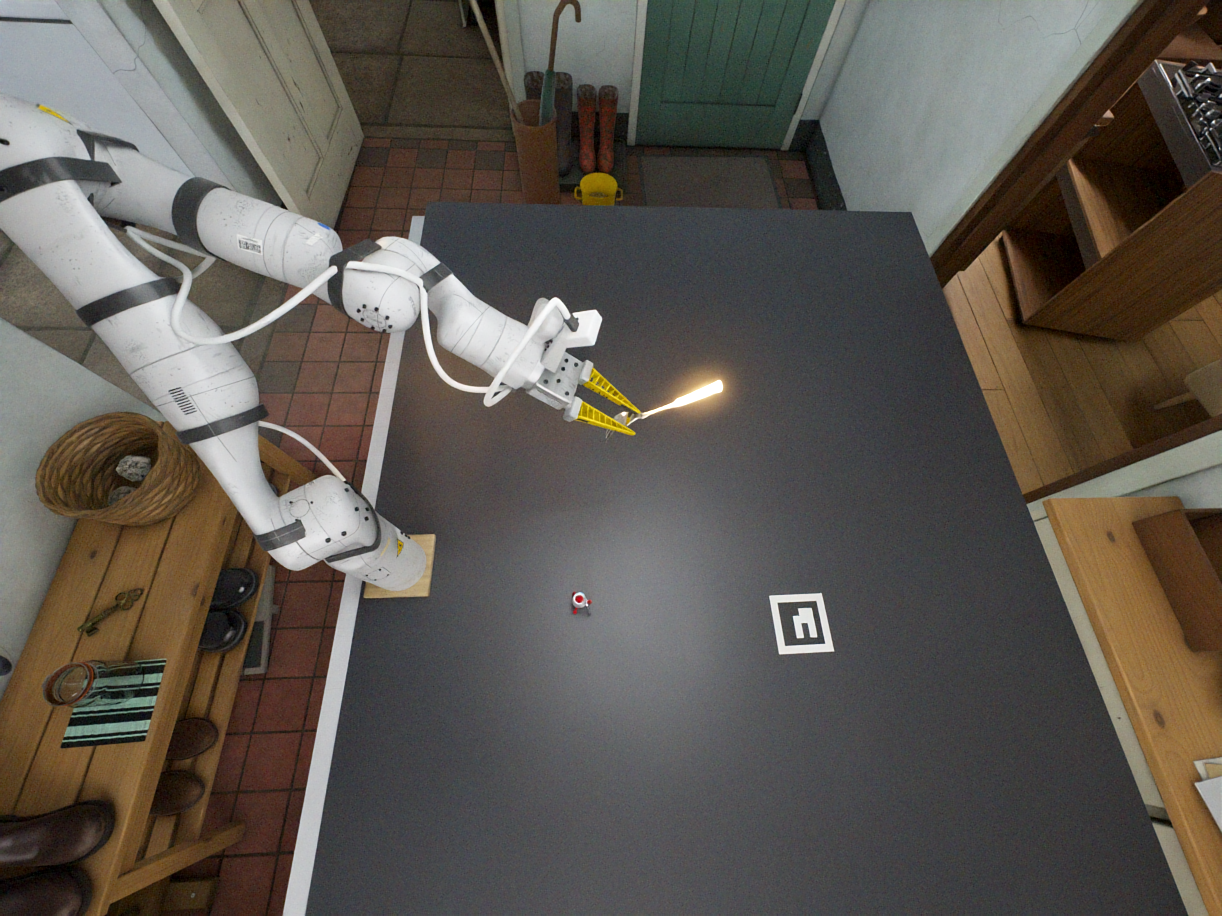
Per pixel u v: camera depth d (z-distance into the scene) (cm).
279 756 147.9
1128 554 97.6
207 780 130.2
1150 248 184.8
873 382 109.8
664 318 114.0
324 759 75.7
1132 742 87.7
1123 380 223.6
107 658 115.6
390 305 49.3
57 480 118.3
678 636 85.6
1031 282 237.1
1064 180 217.8
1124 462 114.3
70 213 42.8
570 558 90.1
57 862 97.2
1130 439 210.8
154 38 152.9
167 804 124.4
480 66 294.1
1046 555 95.4
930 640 87.7
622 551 91.2
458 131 268.9
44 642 116.2
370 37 300.0
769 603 88.8
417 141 263.6
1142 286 199.9
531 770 76.4
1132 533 99.5
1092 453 207.0
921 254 127.1
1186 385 202.5
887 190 202.8
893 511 97.4
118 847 101.7
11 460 113.9
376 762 75.7
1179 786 81.4
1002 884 73.7
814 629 87.3
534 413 102.0
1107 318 217.1
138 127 191.6
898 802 77.3
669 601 88.0
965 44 161.0
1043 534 104.5
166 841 124.6
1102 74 120.2
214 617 141.4
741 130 266.0
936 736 81.4
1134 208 206.2
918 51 183.4
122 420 124.5
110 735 109.4
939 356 113.8
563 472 97.0
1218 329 239.7
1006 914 72.3
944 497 99.3
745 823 75.1
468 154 261.6
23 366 116.7
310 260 47.8
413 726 77.9
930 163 177.6
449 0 321.9
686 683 82.6
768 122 262.6
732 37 227.4
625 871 71.9
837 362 111.5
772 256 123.9
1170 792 81.2
